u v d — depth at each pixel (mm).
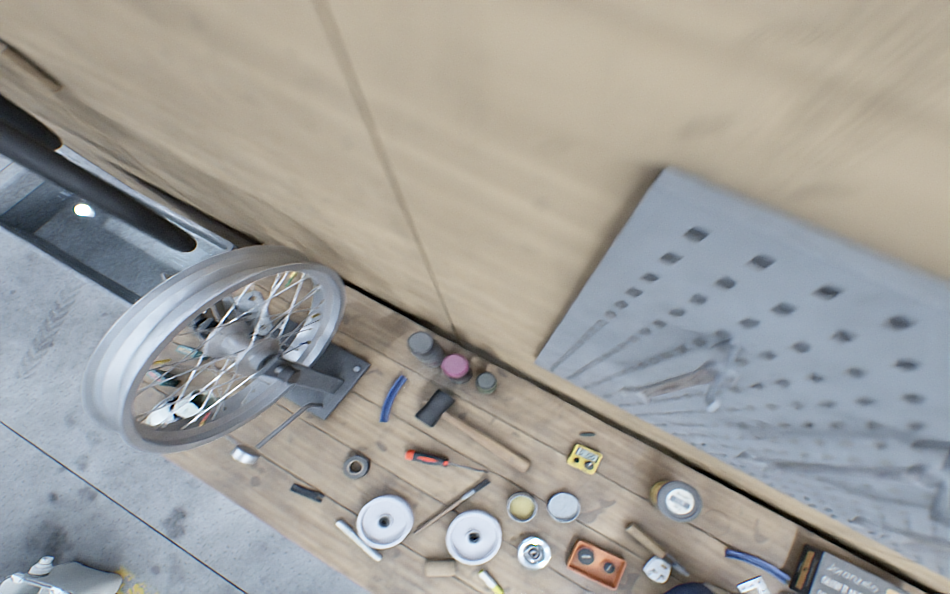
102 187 842
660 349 446
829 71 152
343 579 1797
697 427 678
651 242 277
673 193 226
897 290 209
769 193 214
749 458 520
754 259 265
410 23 232
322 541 1052
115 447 1973
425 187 413
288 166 570
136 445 739
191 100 526
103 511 1885
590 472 1086
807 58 152
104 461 1953
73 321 2175
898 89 147
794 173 197
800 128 176
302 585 1790
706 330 352
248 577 1800
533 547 1030
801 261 224
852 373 328
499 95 247
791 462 460
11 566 1816
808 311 260
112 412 727
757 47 157
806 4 138
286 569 1810
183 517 1876
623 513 1071
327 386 1099
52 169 784
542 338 726
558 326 558
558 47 199
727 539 1051
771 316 285
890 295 214
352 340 1220
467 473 1102
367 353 1207
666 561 1016
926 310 211
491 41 215
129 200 889
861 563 1033
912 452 365
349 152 428
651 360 542
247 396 1008
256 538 1848
